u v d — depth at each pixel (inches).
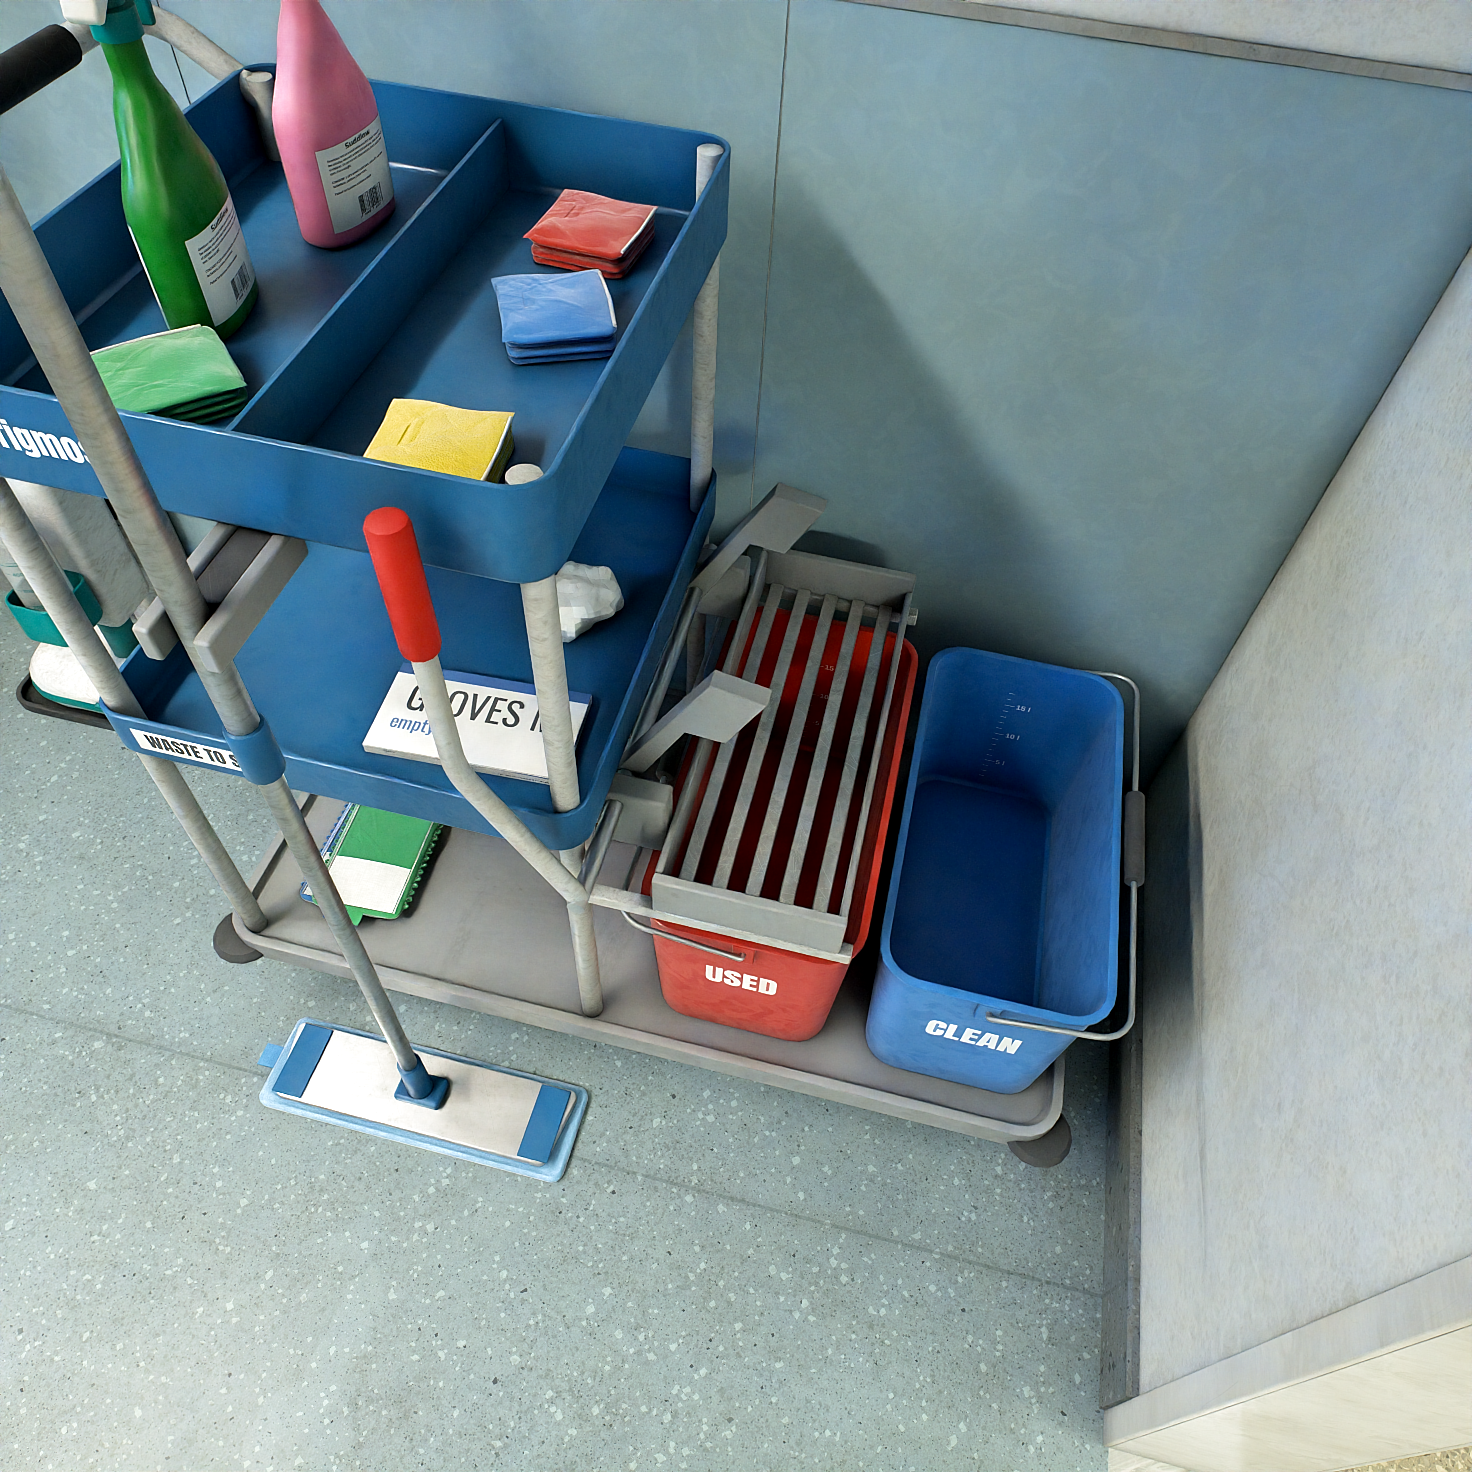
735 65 40.04
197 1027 58.10
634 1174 54.60
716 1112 56.70
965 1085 51.00
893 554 55.94
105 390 23.37
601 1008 52.06
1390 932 34.28
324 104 35.62
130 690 40.55
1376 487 42.53
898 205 42.51
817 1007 48.25
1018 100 38.75
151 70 30.41
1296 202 39.17
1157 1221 48.55
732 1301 51.30
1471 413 36.36
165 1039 57.62
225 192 33.92
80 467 29.89
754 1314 51.01
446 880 56.29
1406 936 33.30
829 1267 52.41
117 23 28.99
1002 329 45.38
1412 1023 31.95
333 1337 49.58
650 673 44.64
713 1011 50.94
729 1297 51.40
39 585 35.39
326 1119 55.12
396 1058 51.44
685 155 39.97
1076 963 48.72
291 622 45.97
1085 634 57.04
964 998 43.01
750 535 46.29
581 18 40.04
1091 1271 52.88
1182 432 47.03
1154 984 56.15
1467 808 31.55
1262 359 43.80
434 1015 59.16
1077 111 38.59
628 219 39.05
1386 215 38.82
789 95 40.39
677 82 40.96
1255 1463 43.91
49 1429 46.94
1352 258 40.16
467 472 30.26
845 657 51.28
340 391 33.49
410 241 35.73
